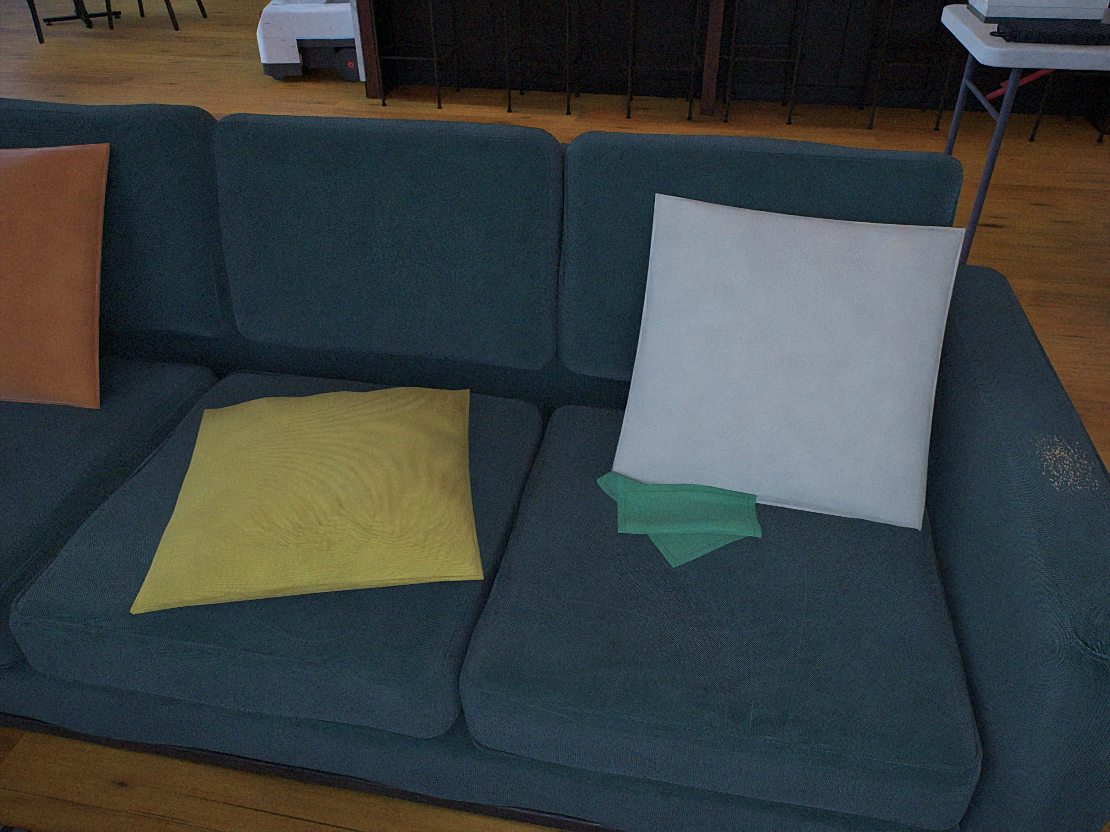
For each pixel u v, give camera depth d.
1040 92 4.156
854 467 1.147
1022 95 4.183
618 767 0.993
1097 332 2.470
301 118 1.385
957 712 0.941
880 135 3.962
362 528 1.031
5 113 1.453
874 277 1.158
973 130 4.015
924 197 1.224
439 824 1.282
